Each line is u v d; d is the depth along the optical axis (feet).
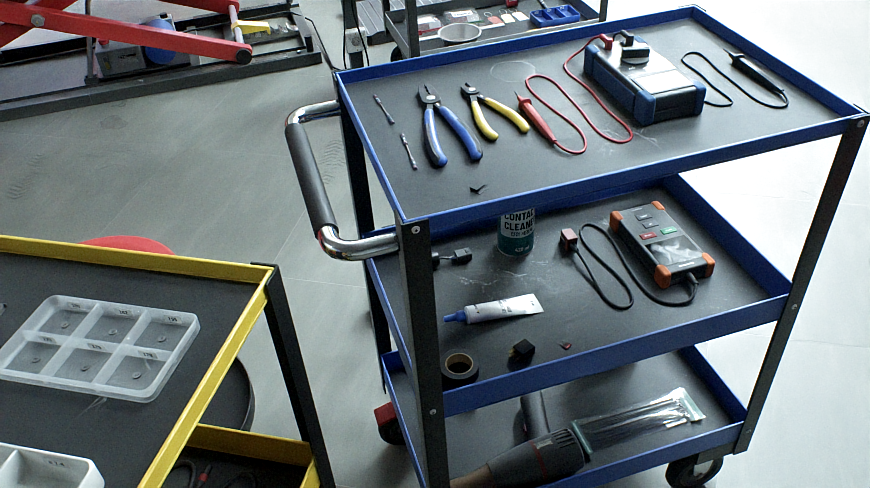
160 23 10.326
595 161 2.974
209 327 2.361
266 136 8.775
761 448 5.130
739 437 4.403
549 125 3.209
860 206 7.142
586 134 3.136
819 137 3.026
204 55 9.752
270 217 7.522
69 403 2.150
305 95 9.522
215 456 3.301
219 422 5.118
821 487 4.878
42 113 9.488
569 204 4.579
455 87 3.525
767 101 3.266
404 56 9.662
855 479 4.909
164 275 2.572
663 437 4.475
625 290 3.981
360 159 3.934
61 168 8.468
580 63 3.648
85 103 9.578
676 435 4.481
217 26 11.382
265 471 3.227
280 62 10.045
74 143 8.892
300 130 3.373
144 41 9.409
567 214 4.524
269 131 8.862
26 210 7.854
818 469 4.981
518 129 3.197
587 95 3.396
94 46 10.693
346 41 9.185
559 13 9.331
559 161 2.988
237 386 5.360
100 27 9.146
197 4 11.065
